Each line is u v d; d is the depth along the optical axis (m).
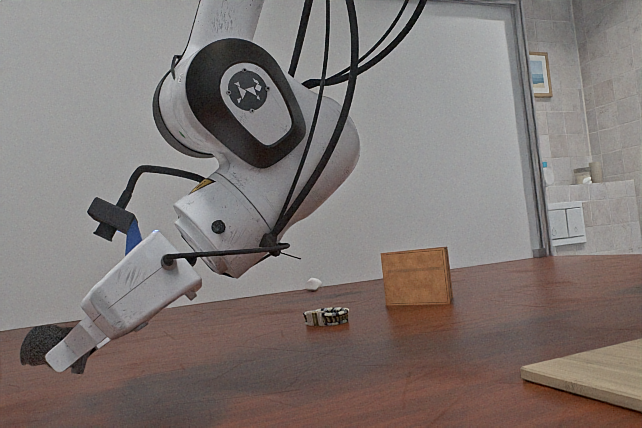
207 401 0.439
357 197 1.504
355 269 1.484
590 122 2.441
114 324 0.360
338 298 1.112
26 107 1.211
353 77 0.444
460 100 1.665
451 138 1.641
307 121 0.476
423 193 1.587
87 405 0.465
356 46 0.447
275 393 0.442
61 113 1.237
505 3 1.731
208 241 0.452
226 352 0.644
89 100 1.262
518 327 0.612
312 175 0.452
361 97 1.535
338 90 1.509
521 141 1.743
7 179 1.185
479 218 1.656
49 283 1.200
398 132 1.572
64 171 1.230
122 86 1.292
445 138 1.632
